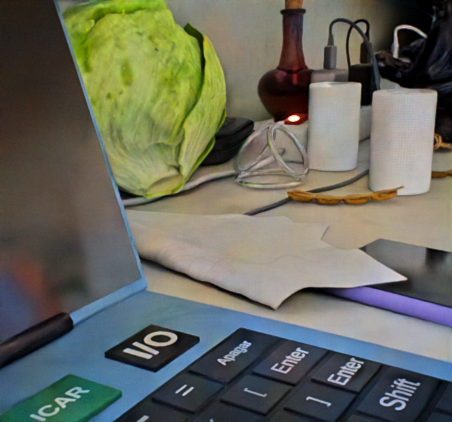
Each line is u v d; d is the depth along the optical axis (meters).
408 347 0.267
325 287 0.317
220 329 0.250
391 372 0.215
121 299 0.278
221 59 0.860
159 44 0.450
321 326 0.286
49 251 0.252
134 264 0.286
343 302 0.311
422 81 0.705
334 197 0.483
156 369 0.220
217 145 0.629
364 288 0.306
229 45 0.872
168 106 0.446
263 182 0.559
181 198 0.511
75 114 0.275
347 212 0.462
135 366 0.224
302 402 0.199
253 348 0.232
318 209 0.472
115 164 0.468
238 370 0.217
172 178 0.490
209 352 0.232
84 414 0.194
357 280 0.311
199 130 0.479
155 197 0.503
